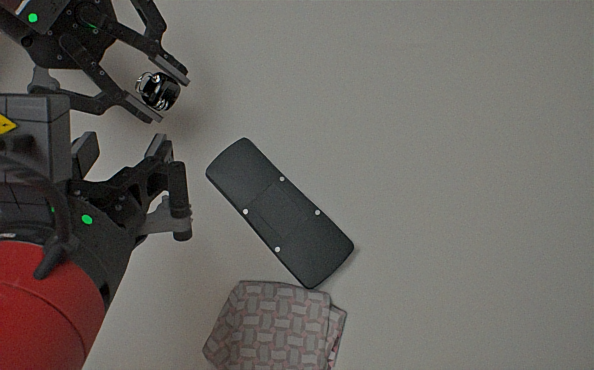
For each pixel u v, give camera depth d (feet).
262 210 1.902
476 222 1.986
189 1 2.134
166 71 1.639
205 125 2.037
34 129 0.860
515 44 2.125
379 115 2.058
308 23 2.126
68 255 0.884
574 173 2.029
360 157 2.025
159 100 1.650
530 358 1.896
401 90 2.079
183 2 2.133
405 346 1.896
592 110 2.078
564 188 2.017
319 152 2.026
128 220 1.094
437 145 2.040
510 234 1.980
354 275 1.940
